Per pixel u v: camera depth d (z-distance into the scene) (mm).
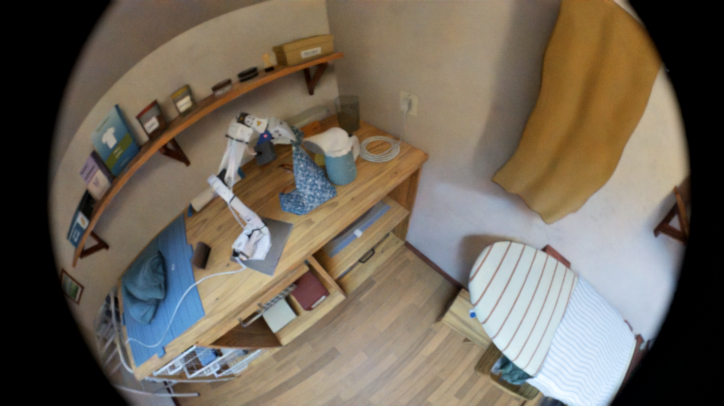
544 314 325
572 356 199
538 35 226
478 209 701
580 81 169
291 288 901
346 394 756
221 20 366
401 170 691
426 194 906
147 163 418
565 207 315
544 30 206
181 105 373
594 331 209
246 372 784
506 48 311
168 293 377
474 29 336
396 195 1072
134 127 316
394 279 1261
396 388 774
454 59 437
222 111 587
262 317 997
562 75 191
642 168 125
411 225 1190
